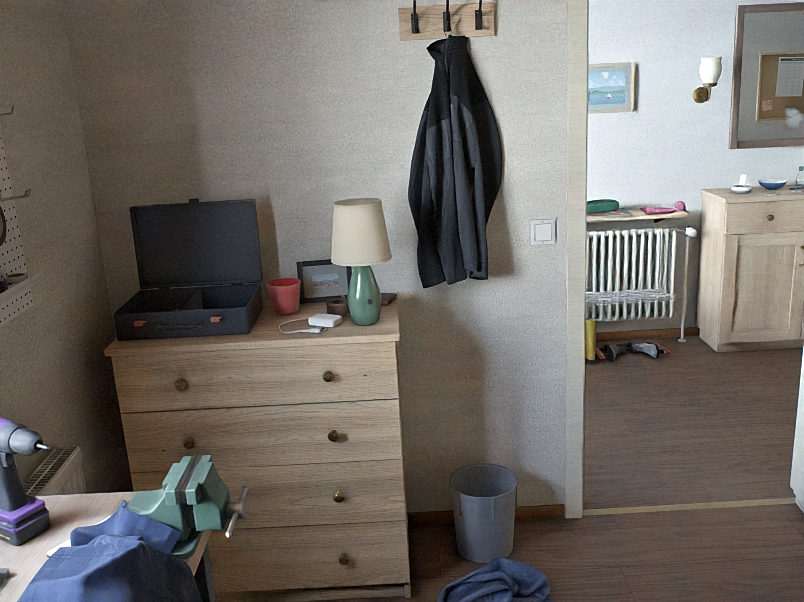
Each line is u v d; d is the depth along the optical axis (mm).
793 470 3055
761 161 4523
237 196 2630
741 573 2587
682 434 3566
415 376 2815
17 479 1405
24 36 2187
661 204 4588
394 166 2607
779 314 4407
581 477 2916
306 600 2579
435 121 2466
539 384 2827
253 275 2623
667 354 4532
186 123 2563
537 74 2530
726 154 4510
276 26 2482
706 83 4254
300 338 2288
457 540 2779
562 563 2698
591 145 4490
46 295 2244
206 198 2631
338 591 2571
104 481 2592
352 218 2239
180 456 2395
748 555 2678
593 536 2841
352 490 2432
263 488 2428
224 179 2614
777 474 3180
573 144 2577
